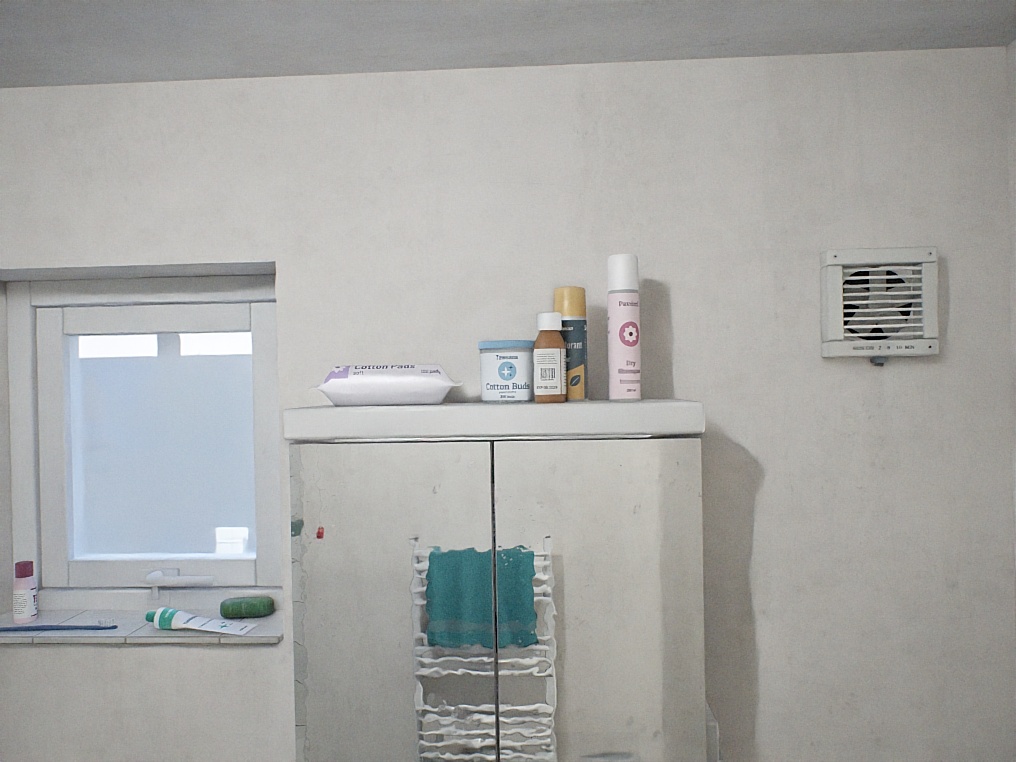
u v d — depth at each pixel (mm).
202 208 1221
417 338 1204
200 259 1222
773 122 1171
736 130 1174
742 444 1178
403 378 1085
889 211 1163
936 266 1127
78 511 1401
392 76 1203
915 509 1165
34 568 1377
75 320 1377
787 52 1158
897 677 1169
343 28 1053
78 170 1232
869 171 1164
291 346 1215
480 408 1015
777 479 1176
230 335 1382
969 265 1157
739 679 1182
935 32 1100
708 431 1181
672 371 1183
